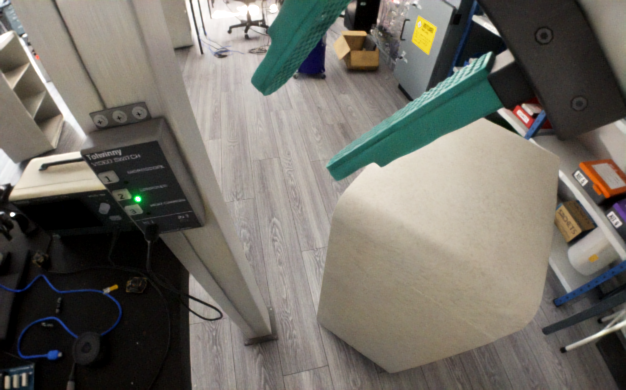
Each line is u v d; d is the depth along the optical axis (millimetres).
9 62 1482
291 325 1172
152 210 315
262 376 1042
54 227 503
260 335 1108
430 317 522
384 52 2707
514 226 455
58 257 523
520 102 75
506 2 54
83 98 218
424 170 528
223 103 2171
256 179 1674
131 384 397
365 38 2736
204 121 2017
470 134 611
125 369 410
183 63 2636
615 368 829
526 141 615
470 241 433
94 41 184
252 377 1037
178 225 350
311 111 2133
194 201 332
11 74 1479
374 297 617
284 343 1125
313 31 108
